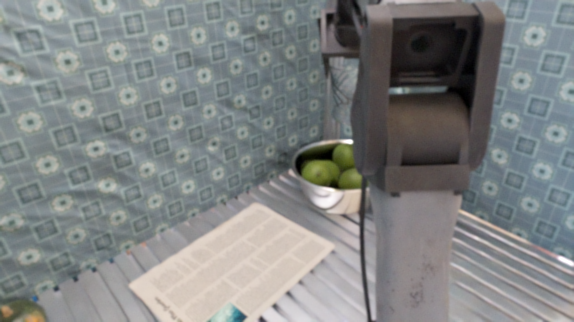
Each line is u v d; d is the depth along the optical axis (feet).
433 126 0.891
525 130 2.100
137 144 2.148
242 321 1.903
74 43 1.765
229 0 2.196
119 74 1.945
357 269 2.201
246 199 2.767
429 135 0.892
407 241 0.954
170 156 2.317
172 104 2.199
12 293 1.999
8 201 1.827
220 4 2.168
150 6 1.924
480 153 0.908
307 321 1.893
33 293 2.072
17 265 1.963
